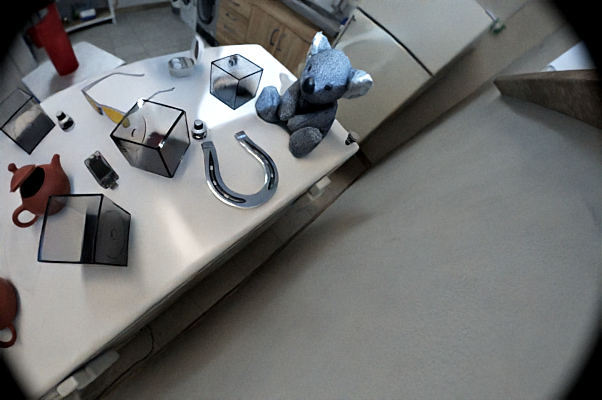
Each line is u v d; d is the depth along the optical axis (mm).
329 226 695
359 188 993
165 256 202
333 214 871
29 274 94
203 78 326
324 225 789
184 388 220
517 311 56
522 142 145
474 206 161
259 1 883
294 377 142
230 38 1292
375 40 646
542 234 68
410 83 671
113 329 139
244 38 1199
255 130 334
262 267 964
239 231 260
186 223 229
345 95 282
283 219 1227
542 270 56
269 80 412
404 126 1315
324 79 247
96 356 156
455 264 128
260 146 326
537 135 122
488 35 516
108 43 996
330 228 652
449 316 95
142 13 1324
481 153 228
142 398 242
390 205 395
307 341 186
